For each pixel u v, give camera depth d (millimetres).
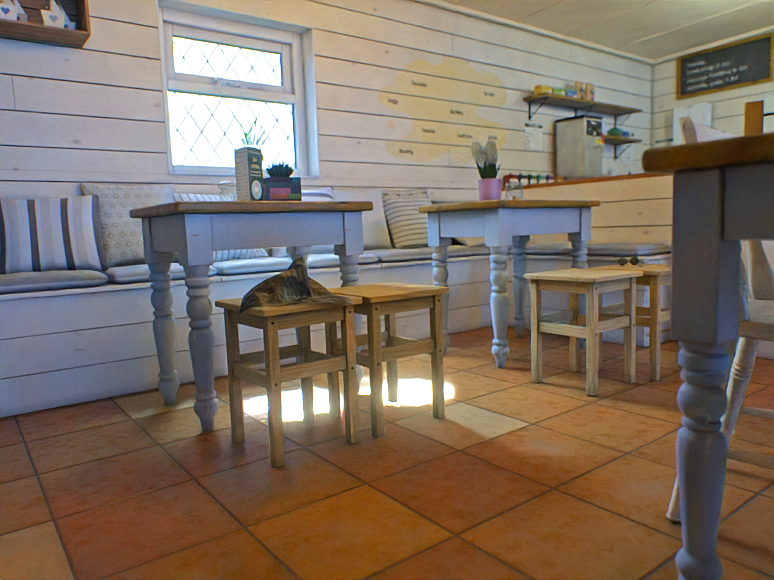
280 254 3108
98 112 2699
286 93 3449
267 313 1538
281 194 2281
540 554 1143
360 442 1777
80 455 1752
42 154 2574
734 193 814
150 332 2453
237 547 1208
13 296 2137
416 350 1893
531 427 1855
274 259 2813
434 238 2868
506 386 2333
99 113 2701
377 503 1379
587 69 4951
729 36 4939
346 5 3472
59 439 1900
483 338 3336
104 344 2347
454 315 3529
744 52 4915
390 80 3702
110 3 2702
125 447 1806
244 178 2141
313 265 2906
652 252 3048
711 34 4862
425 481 1490
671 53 5334
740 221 811
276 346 1583
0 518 1371
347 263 2230
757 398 2068
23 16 2415
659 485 1421
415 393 2281
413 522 1285
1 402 2146
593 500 1356
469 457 1634
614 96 5217
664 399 2094
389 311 1816
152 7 2814
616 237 3504
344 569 1116
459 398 2194
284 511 1356
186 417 2082
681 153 826
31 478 1595
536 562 1117
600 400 2109
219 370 2647
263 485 1500
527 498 1378
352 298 1715
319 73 3389
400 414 2031
